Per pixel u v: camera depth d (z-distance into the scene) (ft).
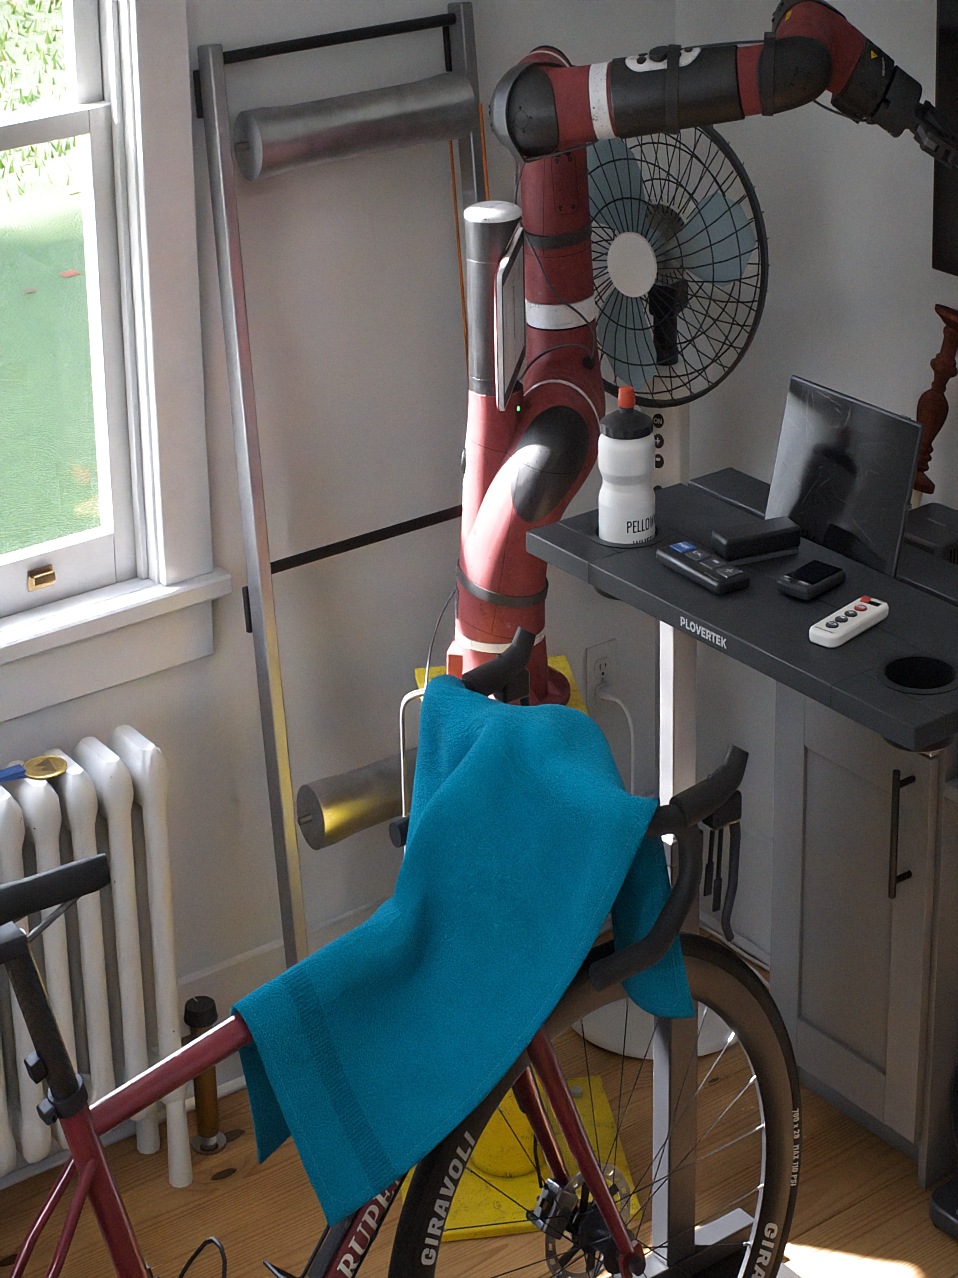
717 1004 10.178
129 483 12.715
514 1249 12.354
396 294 13.245
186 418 12.573
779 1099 10.543
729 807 8.985
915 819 12.103
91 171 12.186
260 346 12.812
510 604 11.868
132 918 12.354
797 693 12.687
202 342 12.599
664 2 13.875
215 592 12.814
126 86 12.050
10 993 12.125
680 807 8.878
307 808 12.957
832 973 12.899
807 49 11.062
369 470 13.402
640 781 15.130
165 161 12.162
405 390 13.423
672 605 9.823
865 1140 13.064
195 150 12.319
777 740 12.892
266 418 12.934
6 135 11.857
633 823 8.771
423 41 12.976
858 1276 12.038
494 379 11.670
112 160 12.231
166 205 12.222
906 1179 12.734
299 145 12.233
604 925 15.075
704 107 11.163
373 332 13.212
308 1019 8.839
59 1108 8.345
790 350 13.666
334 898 13.924
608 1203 9.819
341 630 13.533
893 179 12.734
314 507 13.243
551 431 11.686
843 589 9.904
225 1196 12.825
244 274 12.655
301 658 13.416
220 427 12.779
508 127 11.383
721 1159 12.971
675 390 13.163
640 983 9.274
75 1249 12.442
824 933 12.896
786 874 13.032
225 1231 12.556
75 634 12.372
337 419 13.202
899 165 12.677
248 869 13.524
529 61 11.599
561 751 9.130
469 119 12.800
